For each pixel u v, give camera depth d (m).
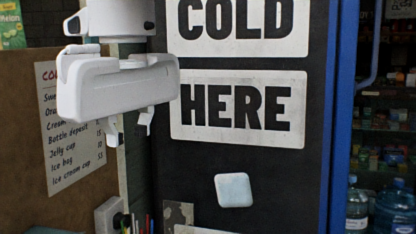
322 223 1.057
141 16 0.454
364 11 2.470
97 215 0.840
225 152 1.107
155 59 0.509
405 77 2.447
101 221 0.840
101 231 0.845
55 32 5.043
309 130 1.017
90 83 0.429
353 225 2.383
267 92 1.032
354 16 0.929
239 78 1.050
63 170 0.736
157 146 1.176
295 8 0.966
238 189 1.118
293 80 1.004
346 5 0.929
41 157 0.676
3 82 0.588
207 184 1.147
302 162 1.040
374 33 0.934
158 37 1.102
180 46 1.086
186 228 1.201
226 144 1.101
